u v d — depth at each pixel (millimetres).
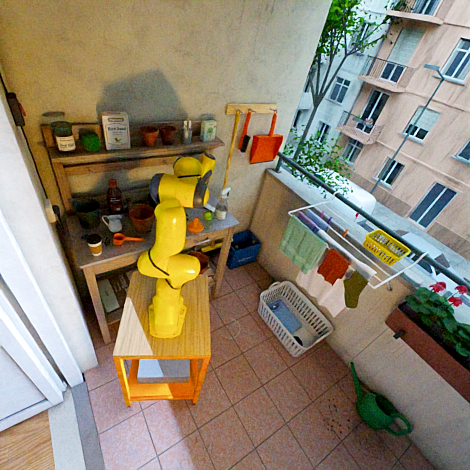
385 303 1626
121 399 1623
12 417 1388
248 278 2512
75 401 1574
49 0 984
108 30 1125
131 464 1413
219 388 1760
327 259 1419
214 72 1476
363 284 1282
